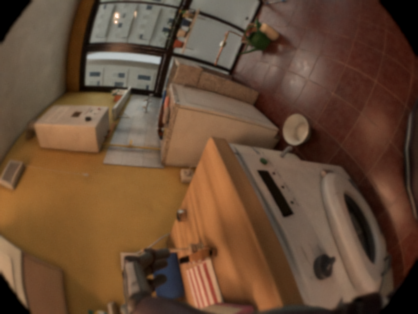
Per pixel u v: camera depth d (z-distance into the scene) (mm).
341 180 340
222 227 187
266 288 95
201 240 248
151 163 973
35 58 417
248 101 1405
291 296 79
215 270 188
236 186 179
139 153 1002
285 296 80
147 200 764
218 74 1789
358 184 498
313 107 817
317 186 309
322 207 247
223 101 1069
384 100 299
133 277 69
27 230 257
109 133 998
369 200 408
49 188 508
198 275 237
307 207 231
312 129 835
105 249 473
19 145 493
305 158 886
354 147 540
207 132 908
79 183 645
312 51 729
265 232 137
